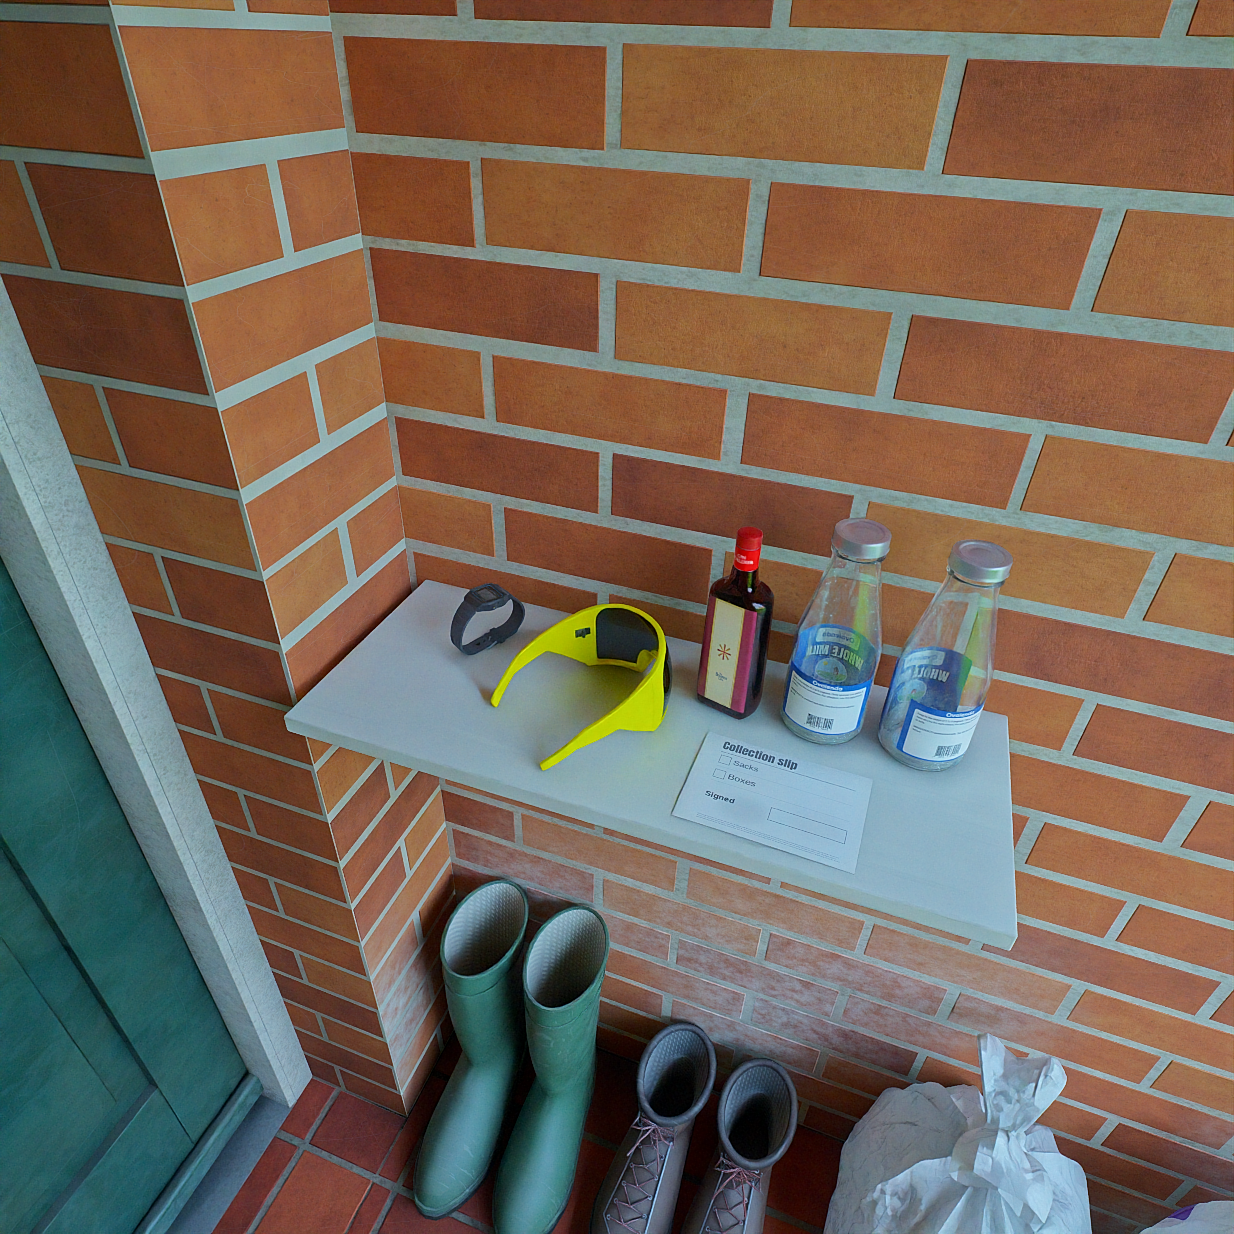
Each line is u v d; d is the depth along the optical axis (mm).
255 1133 1211
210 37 518
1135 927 817
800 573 729
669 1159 1112
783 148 556
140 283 554
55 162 524
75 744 812
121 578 743
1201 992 833
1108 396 570
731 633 672
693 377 665
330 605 772
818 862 597
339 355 704
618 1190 1097
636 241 622
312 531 722
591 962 1145
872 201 555
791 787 654
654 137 579
